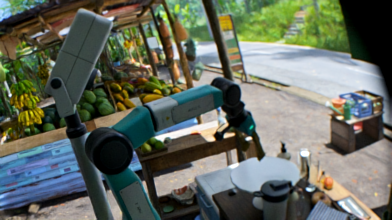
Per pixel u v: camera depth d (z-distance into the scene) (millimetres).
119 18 5026
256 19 15208
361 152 2155
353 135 2172
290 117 3643
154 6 4558
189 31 28609
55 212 3628
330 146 2563
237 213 1036
